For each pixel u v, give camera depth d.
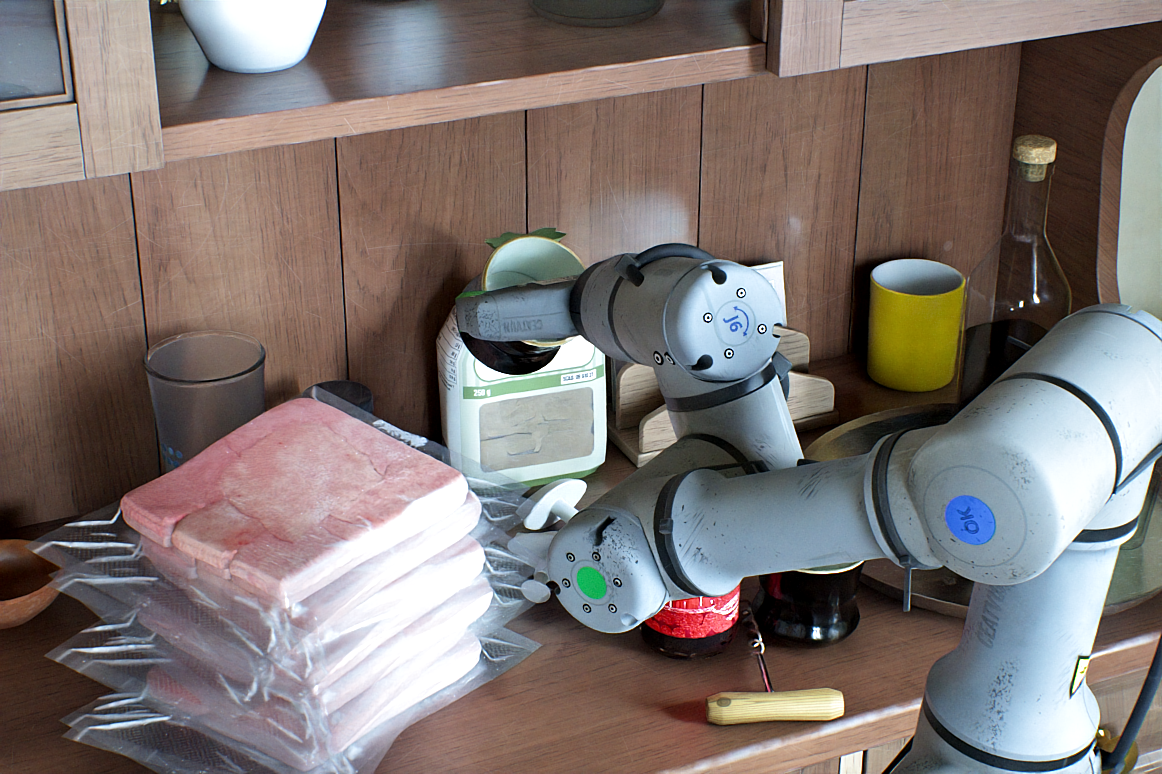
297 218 1.571
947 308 1.756
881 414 1.710
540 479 1.638
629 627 1.018
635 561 1.000
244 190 1.543
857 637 1.452
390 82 1.255
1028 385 0.919
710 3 1.408
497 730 1.353
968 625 1.046
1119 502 0.970
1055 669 1.024
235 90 1.239
